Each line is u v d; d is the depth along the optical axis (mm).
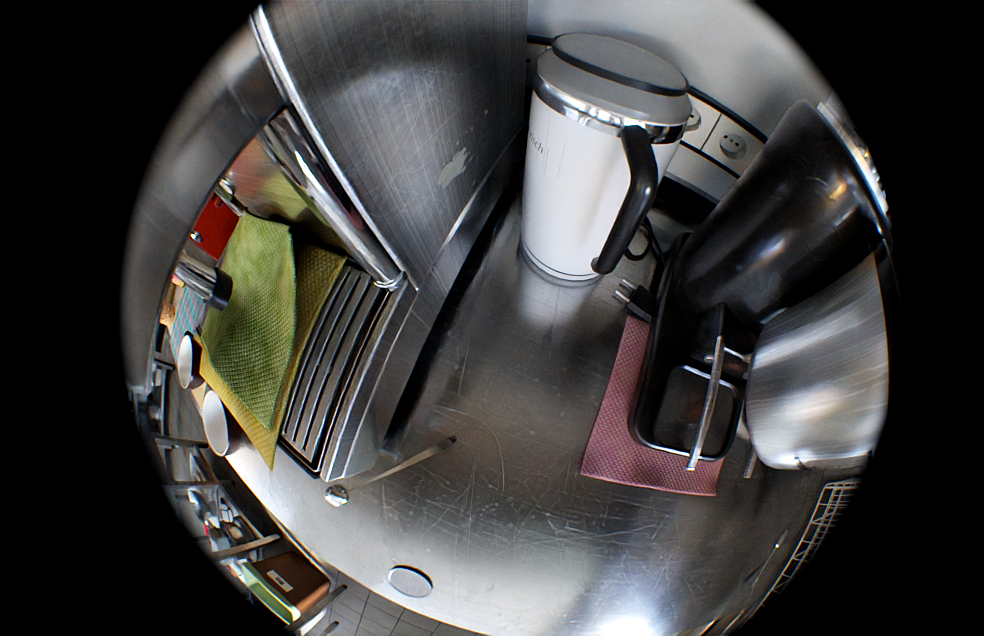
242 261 184
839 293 60
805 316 87
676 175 335
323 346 181
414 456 255
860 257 50
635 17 146
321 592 607
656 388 246
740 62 121
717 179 296
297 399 167
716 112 195
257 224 172
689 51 154
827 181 60
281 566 569
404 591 197
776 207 115
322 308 190
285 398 162
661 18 131
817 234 85
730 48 114
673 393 242
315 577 685
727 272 185
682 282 257
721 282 196
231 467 916
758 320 173
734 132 202
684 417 233
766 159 115
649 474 248
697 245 229
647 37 166
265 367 163
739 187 159
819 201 74
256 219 170
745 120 186
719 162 255
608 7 147
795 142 76
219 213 255
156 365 806
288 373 169
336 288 195
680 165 315
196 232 175
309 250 201
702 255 218
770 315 158
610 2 139
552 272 318
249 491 885
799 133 69
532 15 190
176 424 898
